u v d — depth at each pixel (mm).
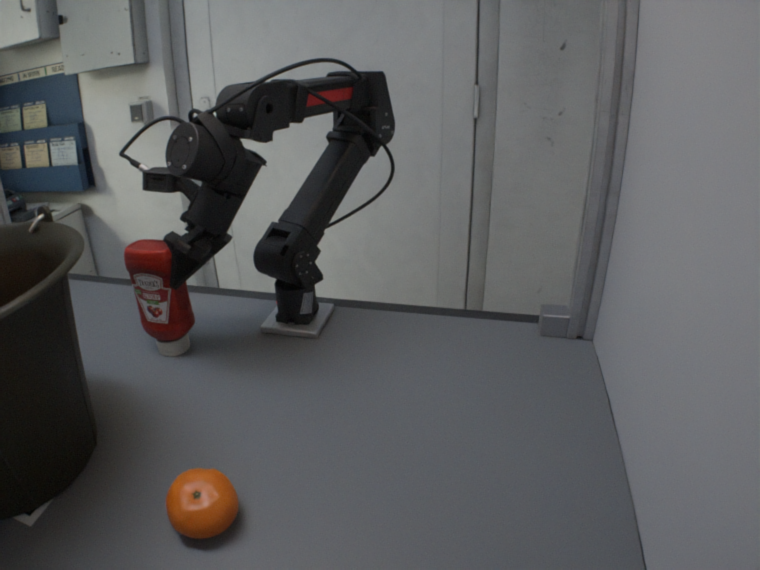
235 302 835
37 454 409
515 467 497
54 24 1472
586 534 413
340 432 553
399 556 406
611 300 622
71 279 931
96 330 752
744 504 242
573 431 540
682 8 377
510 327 748
